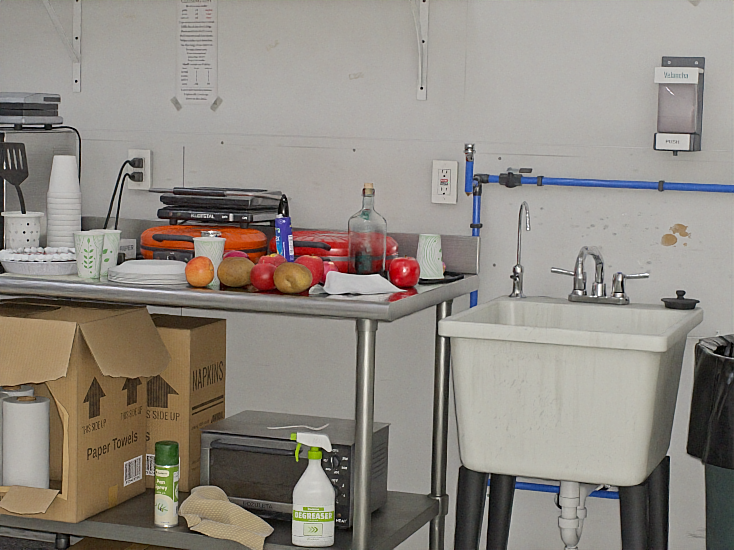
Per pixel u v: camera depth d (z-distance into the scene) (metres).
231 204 4.290
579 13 4.218
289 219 3.939
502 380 3.710
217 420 4.482
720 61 4.107
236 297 3.742
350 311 3.648
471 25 4.318
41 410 4.030
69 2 4.717
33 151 4.433
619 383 3.617
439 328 3.734
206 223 4.562
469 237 4.306
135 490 4.253
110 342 4.011
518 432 3.719
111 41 4.682
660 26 4.151
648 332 4.054
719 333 4.164
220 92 4.580
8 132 4.303
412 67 4.383
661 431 3.815
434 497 4.316
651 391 3.618
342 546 3.825
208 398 4.414
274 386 4.602
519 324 4.164
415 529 4.126
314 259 3.877
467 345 3.724
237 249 4.173
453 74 4.347
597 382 3.634
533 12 4.259
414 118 4.394
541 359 3.669
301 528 3.806
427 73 4.371
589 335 3.610
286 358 4.582
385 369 4.485
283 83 4.513
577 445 3.677
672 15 4.138
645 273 4.114
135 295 3.827
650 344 3.566
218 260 3.885
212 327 4.414
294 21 4.487
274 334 4.589
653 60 4.164
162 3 4.617
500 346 3.697
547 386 3.676
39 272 3.998
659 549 3.988
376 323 3.705
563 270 4.185
